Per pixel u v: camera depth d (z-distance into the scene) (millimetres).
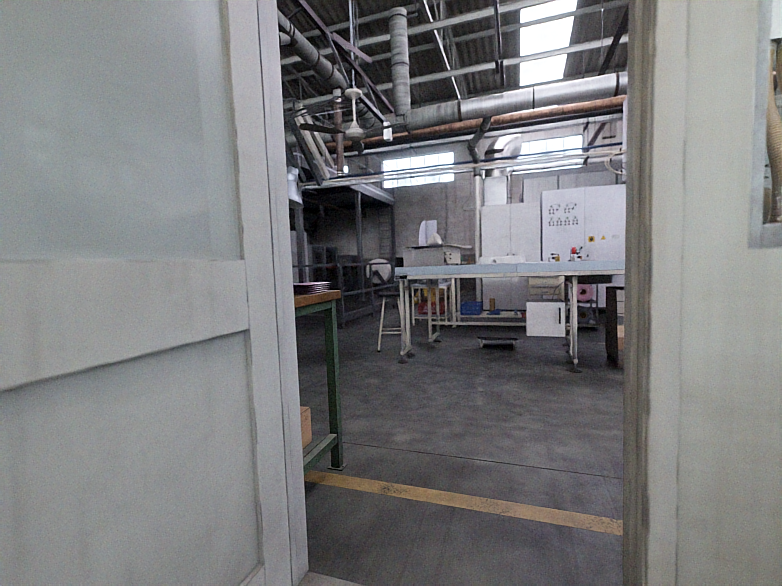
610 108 6377
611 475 1726
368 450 2035
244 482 927
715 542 743
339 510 1546
